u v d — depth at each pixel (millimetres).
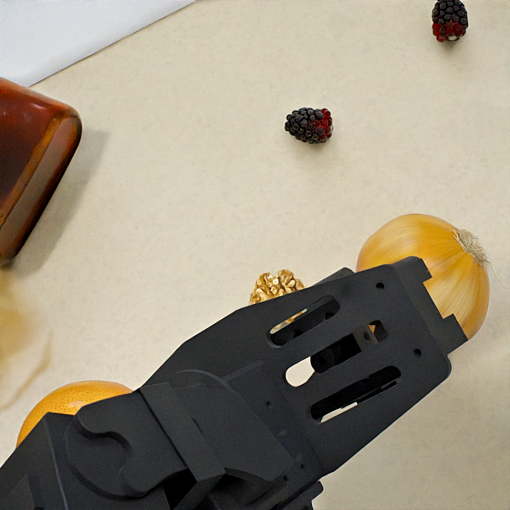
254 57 611
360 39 610
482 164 584
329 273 572
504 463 538
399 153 589
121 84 611
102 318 572
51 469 265
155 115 604
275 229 581
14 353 567
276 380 367
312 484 357
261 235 580
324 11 617
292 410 366
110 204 590
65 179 596
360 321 346
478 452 540
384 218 579
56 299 576
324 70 606
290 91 604
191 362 384
